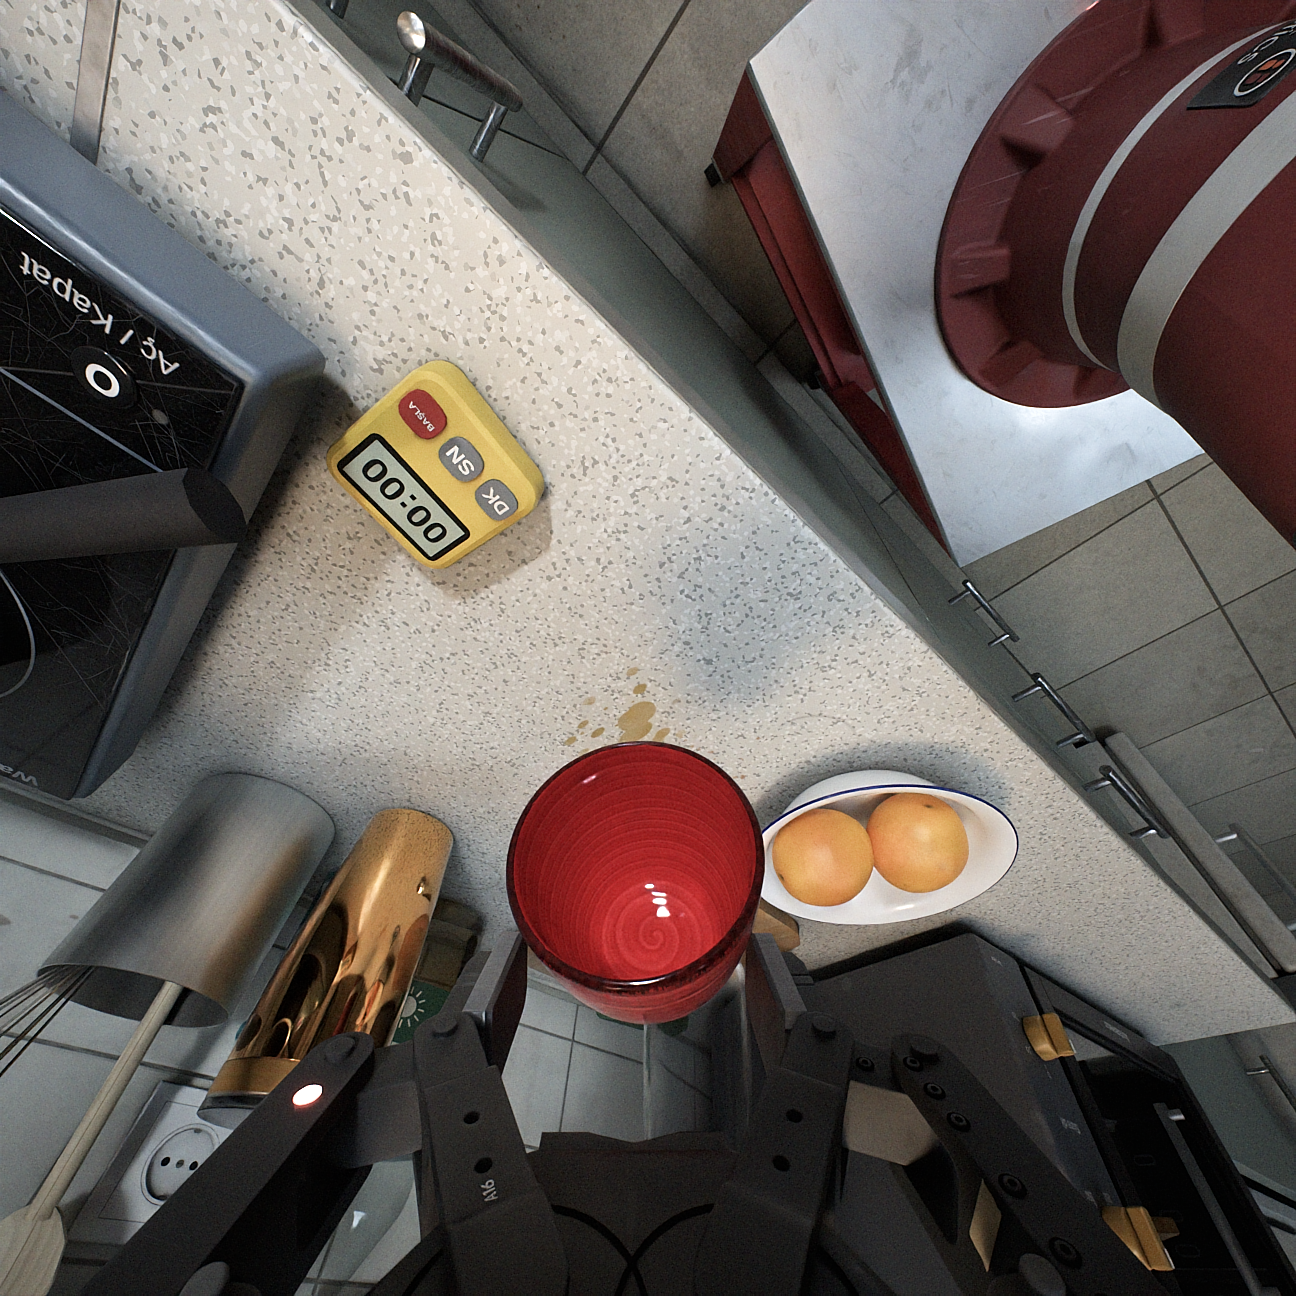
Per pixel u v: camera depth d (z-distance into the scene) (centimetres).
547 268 20.9
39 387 18.7
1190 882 124.3
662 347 42.5
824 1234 7.6
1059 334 31.1
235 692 36.5
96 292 16.8
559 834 18.2
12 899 41.8
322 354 21.7
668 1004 13.8
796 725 35.9
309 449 25.7
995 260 32.7
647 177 86.3
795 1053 10.8
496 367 23.0
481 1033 11.9
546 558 28.8
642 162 85.2
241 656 34.4
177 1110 40.9
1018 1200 7.9
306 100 18.1
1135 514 117.0
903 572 68.4
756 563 28.4
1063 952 54.6
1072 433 41.0
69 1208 36.1
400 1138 10.5
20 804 44.9
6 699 29.1
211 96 18.2
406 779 41.8
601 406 23.8
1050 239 29.0
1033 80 29.0
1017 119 29.7
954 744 36.3
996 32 28.6
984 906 49.6
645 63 78.4
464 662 33.8
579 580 29.6
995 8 28.1
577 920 19.9
